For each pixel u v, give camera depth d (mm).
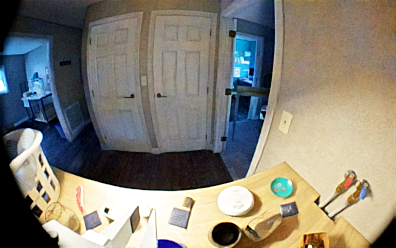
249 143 2115
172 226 188
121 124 1374
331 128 287
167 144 1682
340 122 251
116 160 1232
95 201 145
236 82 5232
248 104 4193
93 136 1494
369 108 141
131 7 1004
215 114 1691
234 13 1144
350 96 217
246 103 4284
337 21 216
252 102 2973
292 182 357
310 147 371
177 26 1296
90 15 769
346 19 176
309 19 340
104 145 1323
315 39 340
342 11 179
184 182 1219
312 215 163
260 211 255
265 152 676
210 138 1860
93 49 961
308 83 407
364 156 123
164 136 1632
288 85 523
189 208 274
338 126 257
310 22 340
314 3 284
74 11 595
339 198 144
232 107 3859
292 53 479
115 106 1287
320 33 308
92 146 1247
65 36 816
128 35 1117
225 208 261
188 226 200
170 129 1633
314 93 378
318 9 278
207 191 359
